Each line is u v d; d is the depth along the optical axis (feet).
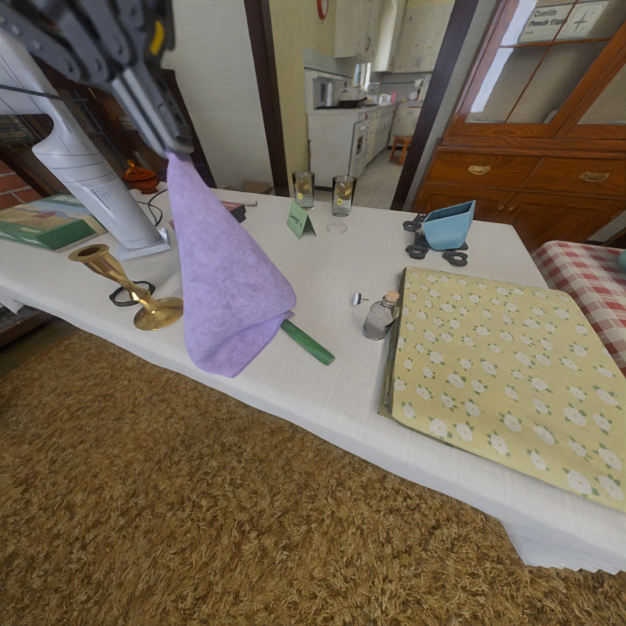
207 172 7.392
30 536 2.109
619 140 3.119
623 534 0.546
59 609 1.799
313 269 1.411
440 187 4.191
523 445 0.587
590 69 2.762
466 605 1.781
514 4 2.609
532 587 1.848
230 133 6.105
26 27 0.323
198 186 0.488
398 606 1.785
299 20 5.863
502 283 1.099
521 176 3.627
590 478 0.541
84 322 1.203
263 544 2.046
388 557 1.969
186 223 0.523
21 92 0.884
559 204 3.733
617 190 3.344
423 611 1.766
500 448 0.584
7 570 1.961
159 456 2.567
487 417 0.645
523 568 1.920
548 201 3.756
